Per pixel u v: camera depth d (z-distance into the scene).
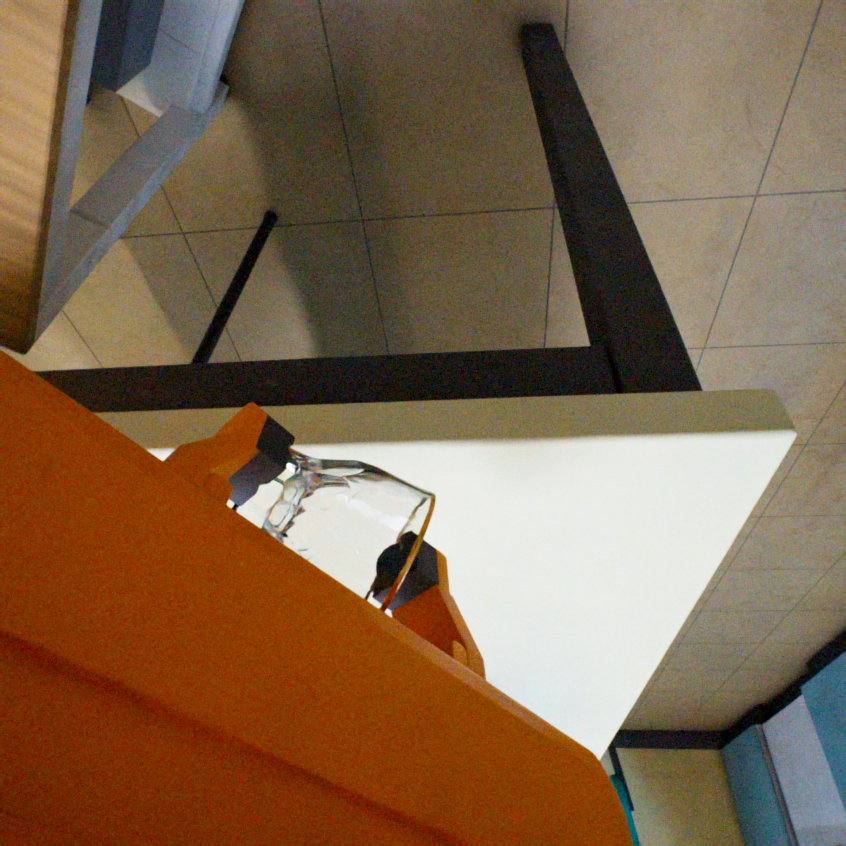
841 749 2.104
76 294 1.114
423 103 0.828
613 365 0.294
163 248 1.029
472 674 0.132
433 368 0.307
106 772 0.064
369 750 0.093
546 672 0.447
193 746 0.073
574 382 0.290
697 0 0.721
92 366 1.263
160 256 1.042
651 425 0.235
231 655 0.083
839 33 0.739
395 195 0.937
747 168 0.878
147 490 0.088
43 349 1.229
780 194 0.906
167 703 0.071
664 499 0.262
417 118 0.844
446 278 1.054
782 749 2.624
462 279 1.054
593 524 0.281
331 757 0.086
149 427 0.262
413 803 0.093
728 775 3.147
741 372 1.198
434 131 0.857
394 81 0.808
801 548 1.729
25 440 0.077
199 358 0.758
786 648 2.335
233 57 0.792
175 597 0.081
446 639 0.154
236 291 0.845
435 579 0.162
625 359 0.292
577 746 0.150
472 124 0.847
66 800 0.059
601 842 0.131
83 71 0.330
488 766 0.115
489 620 0.374
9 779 0.057
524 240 0.989
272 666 0.087
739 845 2.962
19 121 0.316
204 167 0.913
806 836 2.428
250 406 0.141
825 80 0.782
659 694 2.850
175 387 0.316
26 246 0.377
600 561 0.309
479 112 0.834
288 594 0.099
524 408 0.248
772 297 1.054
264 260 1.040
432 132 0.859
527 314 1.108
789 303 1.062
